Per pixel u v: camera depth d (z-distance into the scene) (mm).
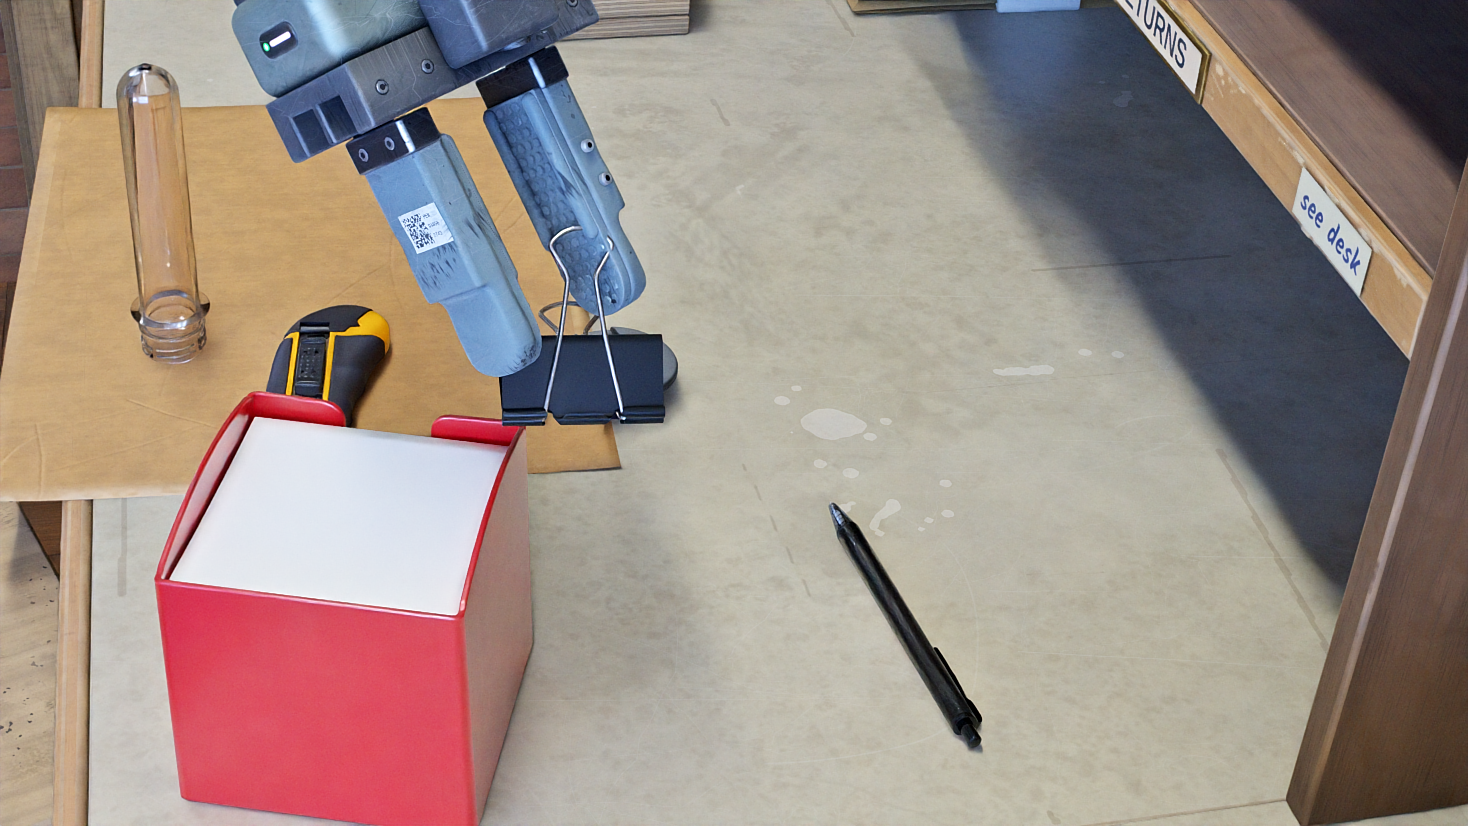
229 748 702
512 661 751
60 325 941
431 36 641
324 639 667
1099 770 759
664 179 1073
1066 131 1137
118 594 803
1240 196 1093
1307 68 750
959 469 895
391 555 687
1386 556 670
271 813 720
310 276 984
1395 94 738
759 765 751
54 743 745
